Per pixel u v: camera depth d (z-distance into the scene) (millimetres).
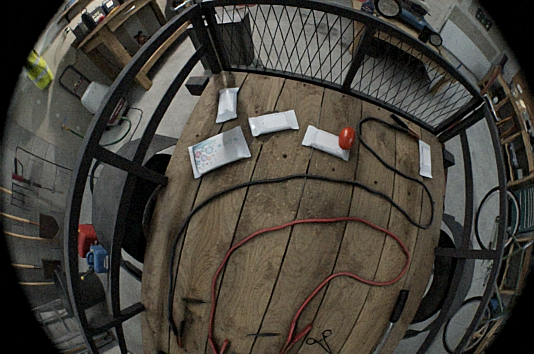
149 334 376
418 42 234
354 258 442
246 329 400
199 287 435
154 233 474
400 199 472
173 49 1334
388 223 461
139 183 482
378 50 1234
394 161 501
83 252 717
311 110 548
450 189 910
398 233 449
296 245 458
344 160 507
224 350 376
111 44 562
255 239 466
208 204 491
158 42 261
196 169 505
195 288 434
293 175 492
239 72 601
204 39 421
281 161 512
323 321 399
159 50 1102
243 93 574
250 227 473
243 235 469
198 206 481
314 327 395
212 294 421
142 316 397
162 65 1276
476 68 1176
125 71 225
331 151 499
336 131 529
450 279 332
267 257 454
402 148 511
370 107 549
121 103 1039
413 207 464
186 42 1346
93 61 656
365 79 1133
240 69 597
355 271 432
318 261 446
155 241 468
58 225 658
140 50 240
